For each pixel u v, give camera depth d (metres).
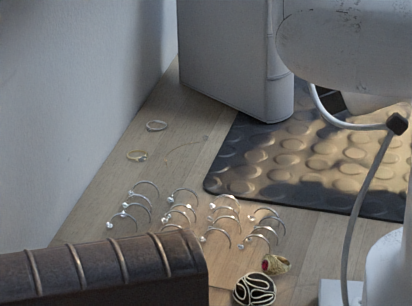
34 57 0.864
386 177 1.040
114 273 0.738
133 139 1.099
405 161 1.066
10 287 0.723
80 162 1.005
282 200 1.003
